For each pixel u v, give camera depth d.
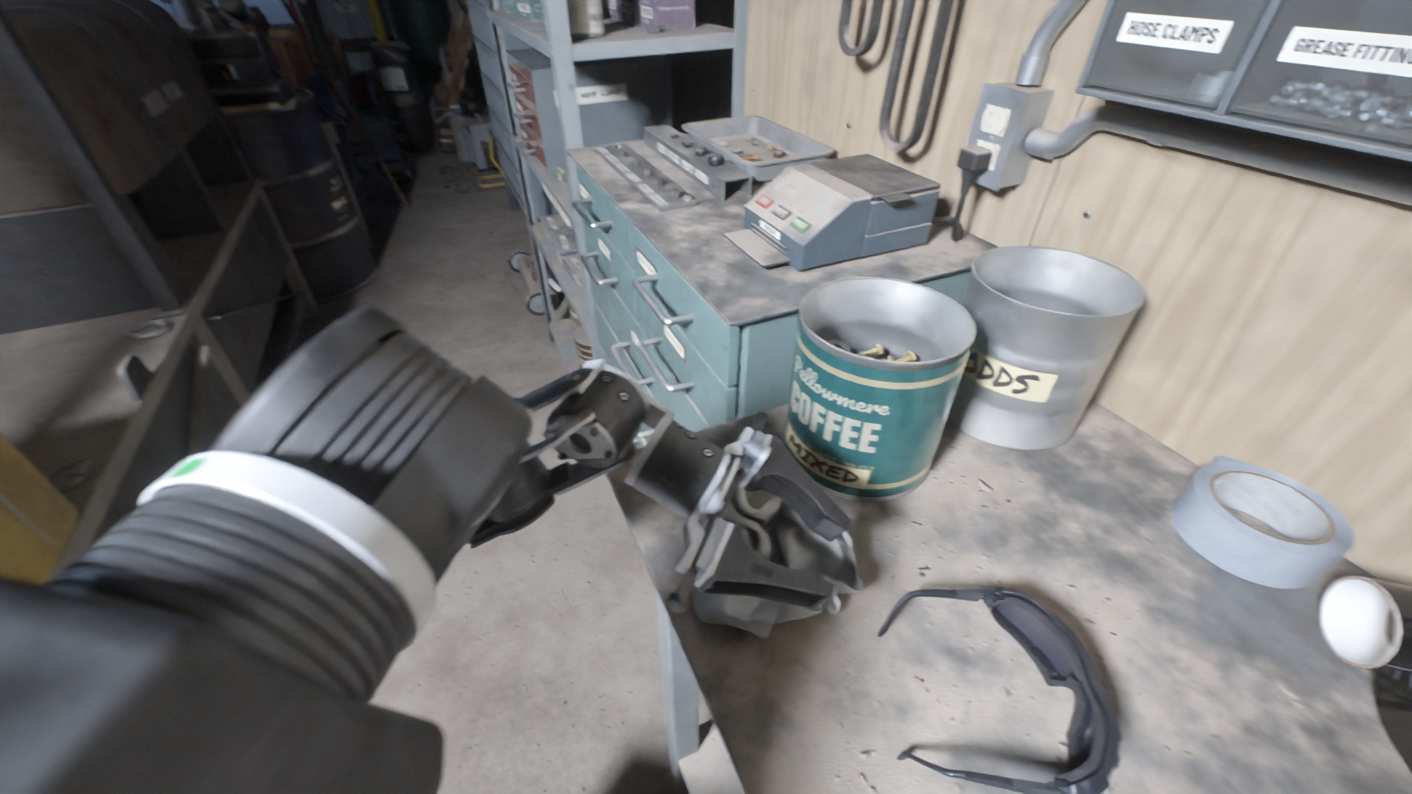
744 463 0.426
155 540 0.163
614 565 1.586
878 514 0.570
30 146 1.251
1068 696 0.431
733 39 1.217
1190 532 0.532
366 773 0.181
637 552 1.618
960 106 0.768
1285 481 0.535
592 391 0.396
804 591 0.376
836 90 0.987
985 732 0.412
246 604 0.159
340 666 0.174
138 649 0.118
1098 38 0.499
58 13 1.370
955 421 0.668
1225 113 0.435
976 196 0.781
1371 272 0.458
